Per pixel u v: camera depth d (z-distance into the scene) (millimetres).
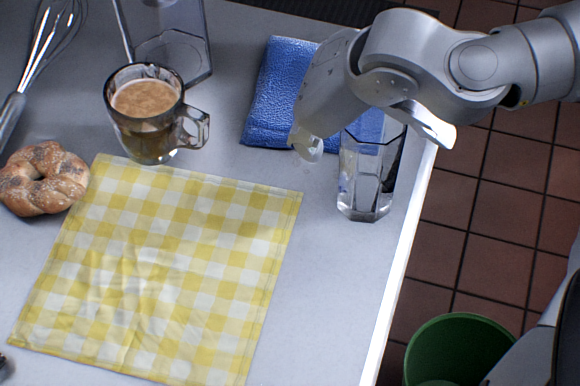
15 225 773
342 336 703
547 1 2217
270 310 718
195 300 724
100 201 786
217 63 890
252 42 908
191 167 810
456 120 538
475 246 1776
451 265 1749
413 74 513
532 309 1688
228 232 764
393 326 1669
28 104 859
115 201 785
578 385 272
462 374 1548
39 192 759
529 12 2193
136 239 761
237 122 842
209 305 721
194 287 731
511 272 1738
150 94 776
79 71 886
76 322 712
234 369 685
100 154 819
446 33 519
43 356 696
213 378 681
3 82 878
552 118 1980
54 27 925
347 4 2211
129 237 762
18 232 768
